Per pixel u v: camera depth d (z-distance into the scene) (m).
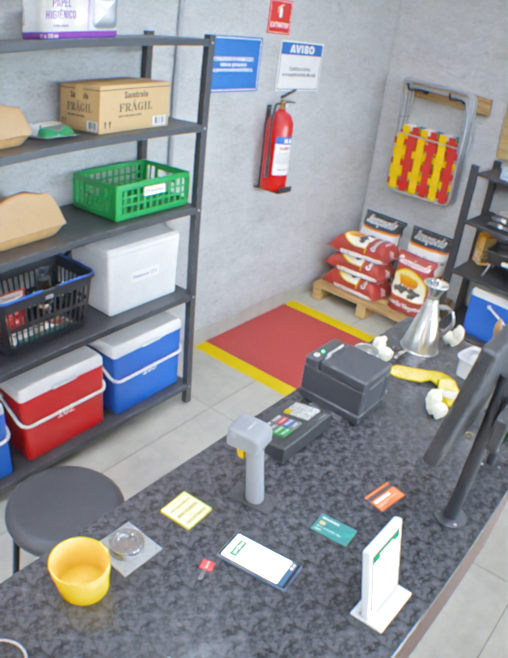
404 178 3.900
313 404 1.609
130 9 2.053
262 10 2.603
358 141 3.919
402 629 1.064
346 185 4.074
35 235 1.965
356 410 1.531
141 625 1.010
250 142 3.070
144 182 2.197
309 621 1.060
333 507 1.307
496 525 2.594
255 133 3.064
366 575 1.010
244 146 3.049
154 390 2.880
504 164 3.591
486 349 0.913
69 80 2.035
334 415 1.580
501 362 0.988
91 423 2.615
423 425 1.595
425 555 1.220
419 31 3.482
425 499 1.359
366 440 1.513
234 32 2.552
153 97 2.032
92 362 2.439
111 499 1.489
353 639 1.037
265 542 1.204
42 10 1.552
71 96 1.937
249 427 1.187
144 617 1.024
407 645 1.518
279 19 2.723
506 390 1.088
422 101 3.732
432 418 1.626
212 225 3.168
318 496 1.330
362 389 1.489
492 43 3.230
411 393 1.716
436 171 3.727
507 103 3.375
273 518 1.260
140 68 2.266
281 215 3.632
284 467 1.395
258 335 3.716
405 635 1.053
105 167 2.341
